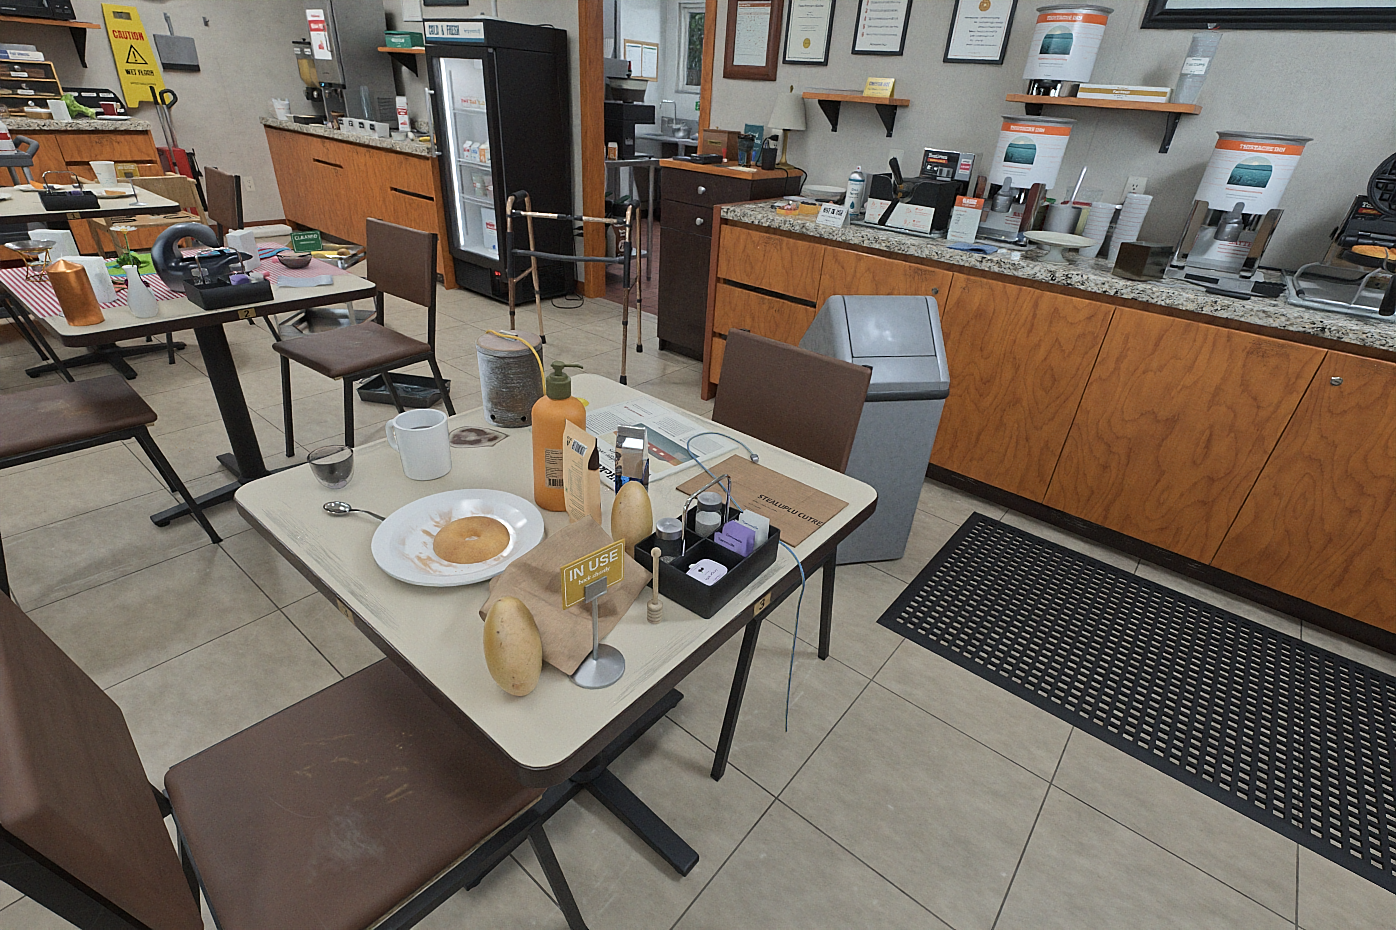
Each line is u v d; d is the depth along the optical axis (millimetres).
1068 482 2350
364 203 4999
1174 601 2139
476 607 842
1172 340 2012
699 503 943
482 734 685
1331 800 1544
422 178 4411
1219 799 1524
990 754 1595
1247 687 1829
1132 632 2009
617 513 912
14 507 2191
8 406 1839
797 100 3170
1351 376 1788
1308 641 2024
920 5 2811
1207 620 2080
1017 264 2203
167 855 677
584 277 4696
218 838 861
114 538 2086
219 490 2264
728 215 2848
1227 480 2048
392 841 872
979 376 2417
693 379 3539
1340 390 1812
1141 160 2527
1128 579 2225
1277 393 1899
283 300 1867
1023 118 2313
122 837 601
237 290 1785
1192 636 1997
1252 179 2104
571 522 1011
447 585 846
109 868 555
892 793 1488
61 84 4625
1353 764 1627
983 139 2837
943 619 2005
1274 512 2001
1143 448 2163
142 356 3336
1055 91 2593
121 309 1717
